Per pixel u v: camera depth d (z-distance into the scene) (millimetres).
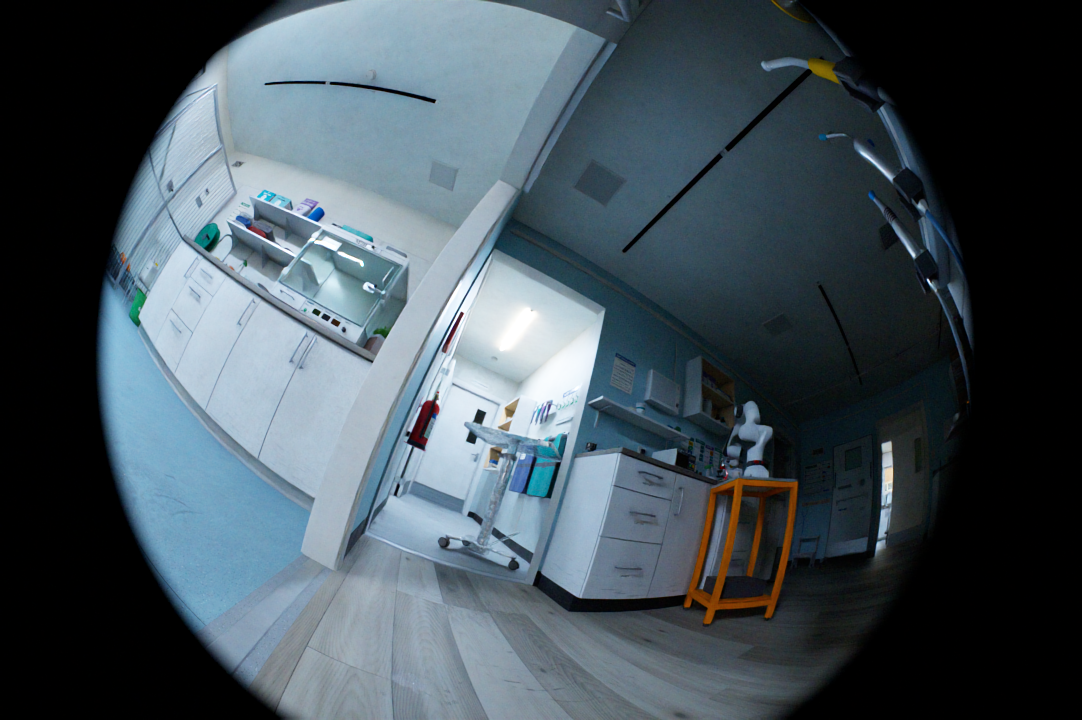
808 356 2377
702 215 1747
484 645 561
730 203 1561
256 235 1447
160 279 677
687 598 1186
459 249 1254
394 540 1348
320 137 1741
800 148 925
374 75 1214
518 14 823
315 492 1020
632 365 2276
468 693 299
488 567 1562
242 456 914
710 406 2299
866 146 87
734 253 1887
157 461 228
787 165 1087
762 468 1270
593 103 1320
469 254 1265
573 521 1456
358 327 1405
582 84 969
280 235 1812
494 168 1945
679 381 2455
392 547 1207
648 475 1416
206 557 191
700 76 903
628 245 2208
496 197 1469
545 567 1435
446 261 1206
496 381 5230
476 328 4144
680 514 1411
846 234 1149
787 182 1185
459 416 4829
